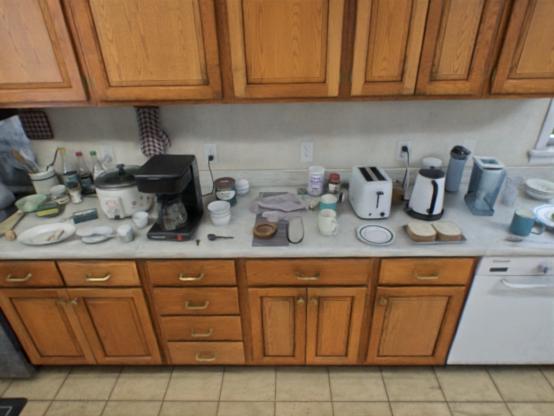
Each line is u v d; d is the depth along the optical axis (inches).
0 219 68.73
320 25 52.48
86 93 58.32
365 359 72.55
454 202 70.69
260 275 60.96
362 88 56.79
